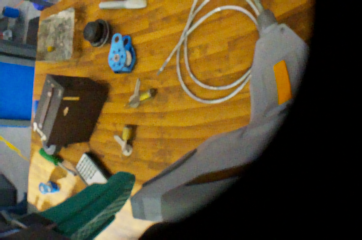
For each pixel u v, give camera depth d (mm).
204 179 54
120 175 91
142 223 235
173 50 343
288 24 181
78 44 584
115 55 428
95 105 445
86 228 54
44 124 428
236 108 218
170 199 54
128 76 425
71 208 59
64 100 408
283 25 106
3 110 1571
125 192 83
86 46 570
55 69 667
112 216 71
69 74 599
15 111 1618
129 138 354
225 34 275
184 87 308
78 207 60
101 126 440
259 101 95
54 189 478
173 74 338
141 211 63
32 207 1876
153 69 379
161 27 390
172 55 352
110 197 69
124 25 476
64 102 408
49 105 433
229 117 222
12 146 2756
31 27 2391
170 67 348
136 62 418
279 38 105
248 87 214
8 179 2612
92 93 437
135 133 360
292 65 82
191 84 302
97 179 367
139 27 437
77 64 581
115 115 419
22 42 1794
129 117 387
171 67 347
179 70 329
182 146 268
